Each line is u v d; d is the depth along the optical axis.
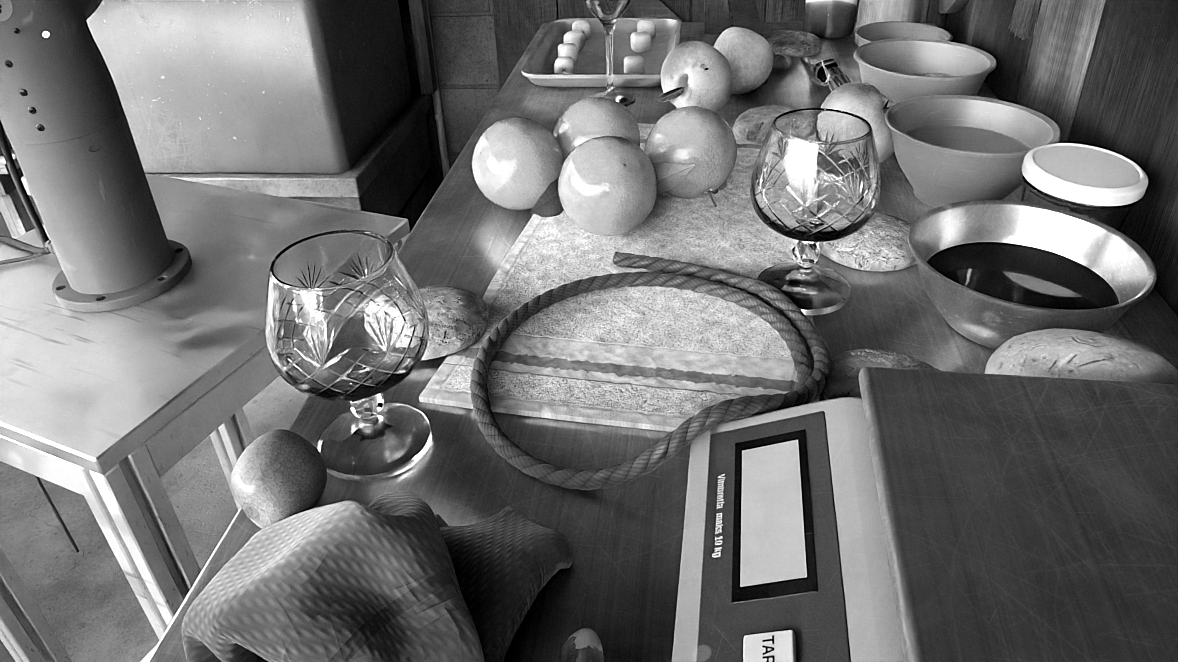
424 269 0.671
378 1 2.044
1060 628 0.293
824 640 0.317
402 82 2.237
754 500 0.391
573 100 0.989
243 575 0.351
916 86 0.820
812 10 1.157
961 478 0.356
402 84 2.238
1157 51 0.621
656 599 0.399
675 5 2.146
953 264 0.594
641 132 0.885
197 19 1.739
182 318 0.741
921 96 0.827
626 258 0.645
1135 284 0.534
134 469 0.625
